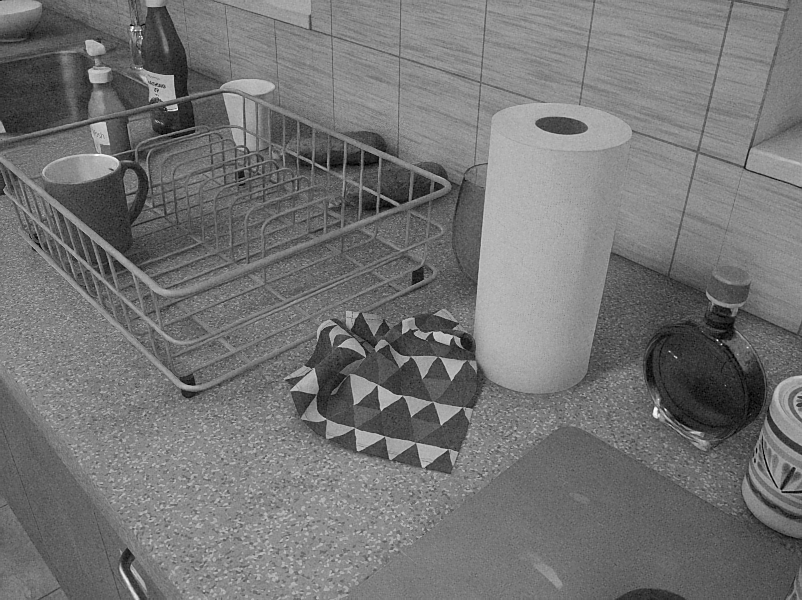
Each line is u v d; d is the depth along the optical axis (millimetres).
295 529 553
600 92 840
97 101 1051
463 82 985
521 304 642
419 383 692
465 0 933
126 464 604
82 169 832
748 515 571
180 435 633
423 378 694
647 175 834
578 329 659
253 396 677
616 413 667
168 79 1138
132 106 1486
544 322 646
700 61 743
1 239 910
